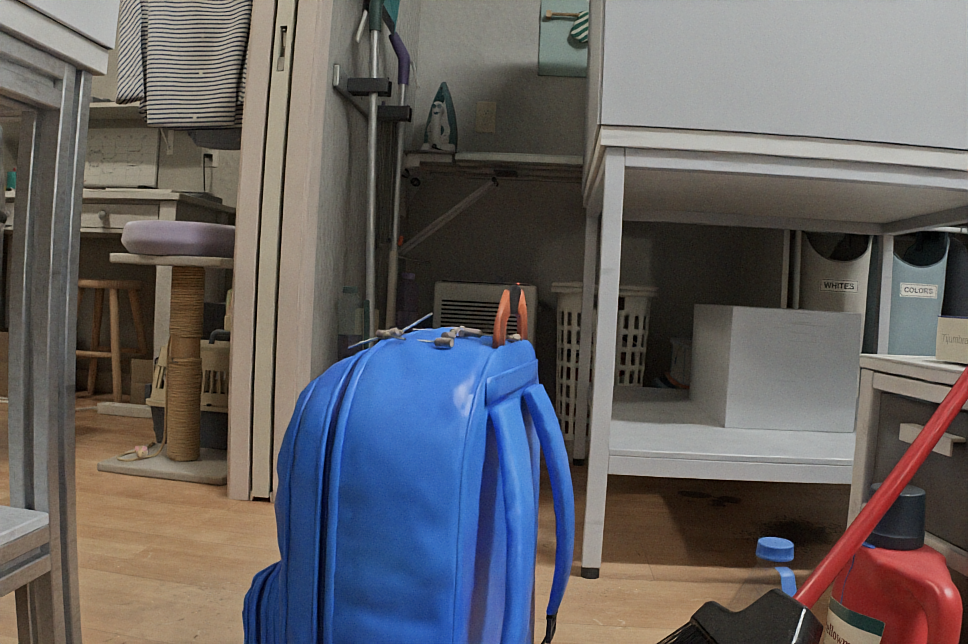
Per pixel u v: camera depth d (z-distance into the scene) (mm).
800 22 1195
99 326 2773
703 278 2692
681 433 1418
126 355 2865
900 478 743
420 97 2758
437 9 2747
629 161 1241
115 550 1228
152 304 2852
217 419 2000
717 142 1217
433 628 500
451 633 501
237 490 1598
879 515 733
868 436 1033
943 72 1173
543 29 2708
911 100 1180
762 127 1204
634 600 1170
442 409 521
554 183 2727
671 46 1215
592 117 1486
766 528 1569
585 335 2117
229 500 1589
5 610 944
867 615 776
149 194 2369
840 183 1434
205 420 2004
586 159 1788
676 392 2047
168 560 1211
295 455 543
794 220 2058
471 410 525
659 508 1714
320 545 526
